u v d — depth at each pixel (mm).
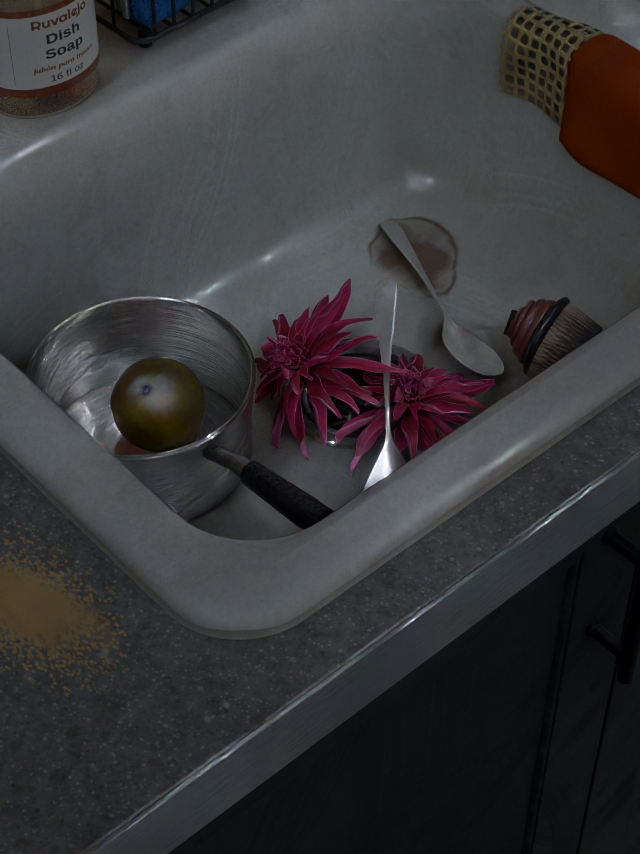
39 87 1219
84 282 1319
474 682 1148
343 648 946
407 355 1366
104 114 1252
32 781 890
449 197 1487
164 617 960
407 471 1016
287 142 1392
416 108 1461
